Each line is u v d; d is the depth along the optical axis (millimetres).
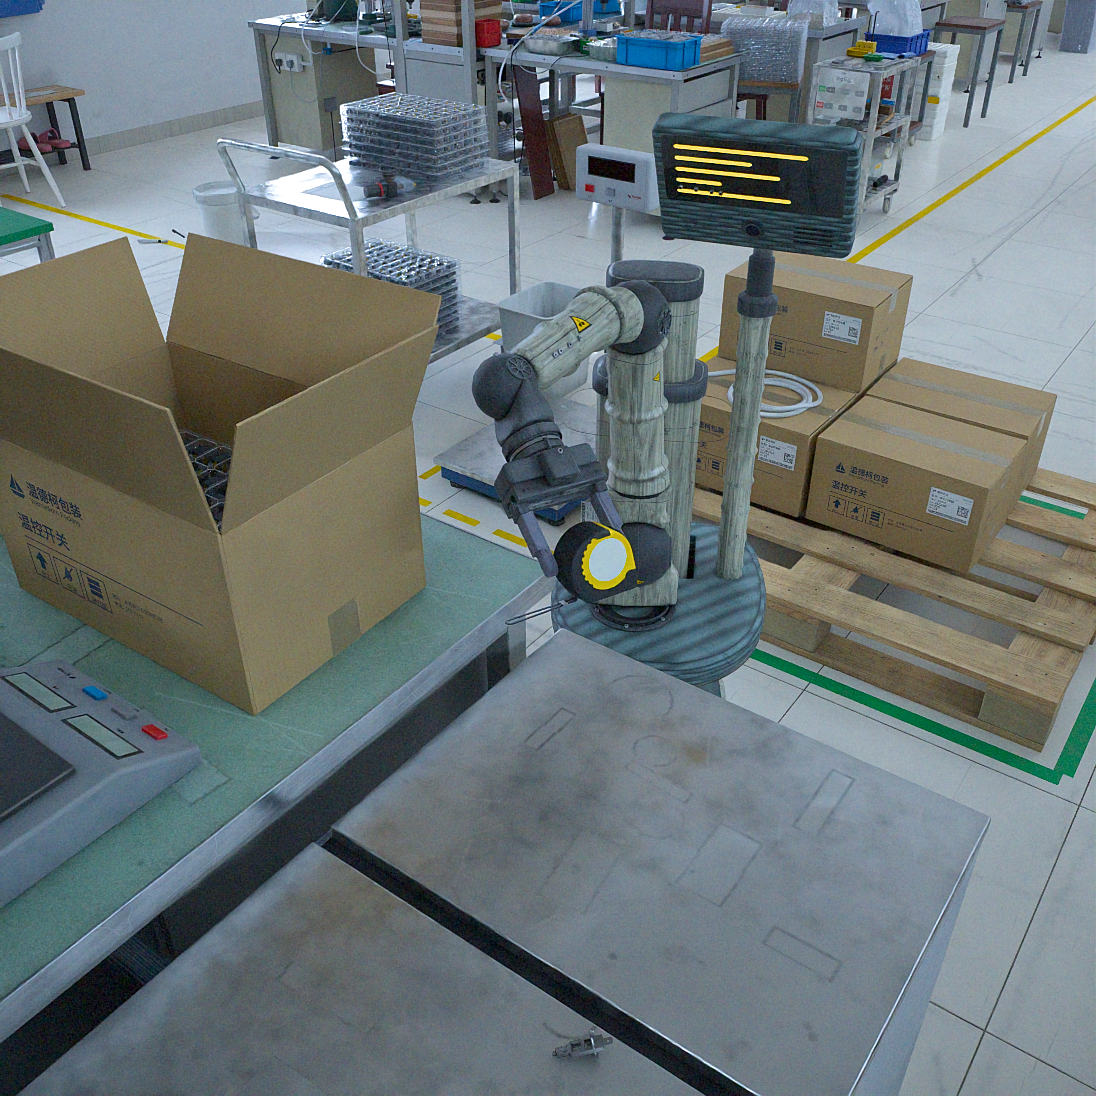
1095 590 2514
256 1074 886
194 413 1464
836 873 1072
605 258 4900
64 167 6272
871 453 2577
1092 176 6130
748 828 1120
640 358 1476
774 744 1224
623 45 4794
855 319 2763
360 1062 905
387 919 1026
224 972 977
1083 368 3903
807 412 2754
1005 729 2289
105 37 6326
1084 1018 1752
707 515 2801
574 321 1311
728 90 5165
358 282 1260
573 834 1114
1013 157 6483
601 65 4897
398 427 1207
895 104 6838
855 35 6121
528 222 5354
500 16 5434
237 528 1049
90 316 1332
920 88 6701
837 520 2721
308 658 1204
